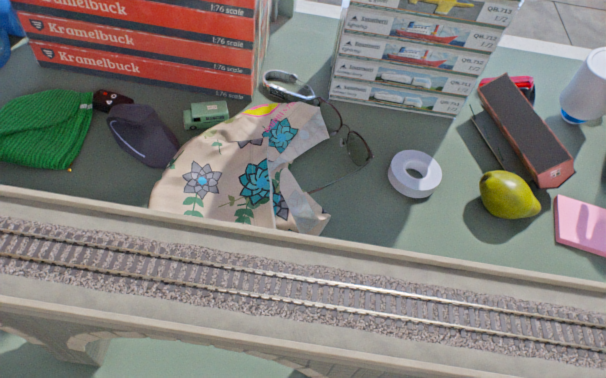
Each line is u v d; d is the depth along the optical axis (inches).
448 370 11.07
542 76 31.52
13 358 16.87
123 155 23.21
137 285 11.73
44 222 12.61
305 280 12.31
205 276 12.11
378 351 11.47
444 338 11.84
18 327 13.70
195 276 12.08
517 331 12.16
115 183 22.11
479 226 23.02
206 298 11.75
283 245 13.02
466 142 26.65
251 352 12.56
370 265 12.94
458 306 12.39
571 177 25.87
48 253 11.98
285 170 22.13
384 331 11.78
